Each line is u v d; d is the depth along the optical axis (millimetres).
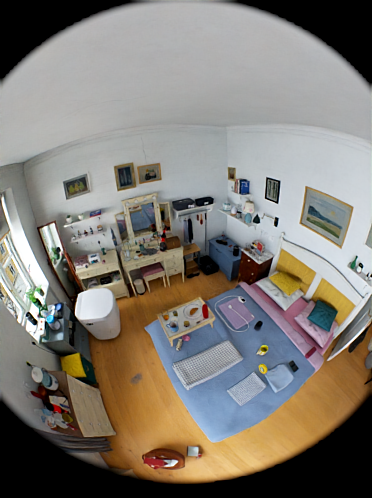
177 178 2666
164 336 1618
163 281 3184
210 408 860
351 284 1137
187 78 568
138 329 2255
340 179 1085
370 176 670
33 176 1582
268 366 1139
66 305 1732
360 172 787
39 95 252
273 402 755
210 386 1077
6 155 626
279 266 2312
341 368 900
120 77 442
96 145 1889
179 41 217
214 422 709
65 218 2142
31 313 1244
